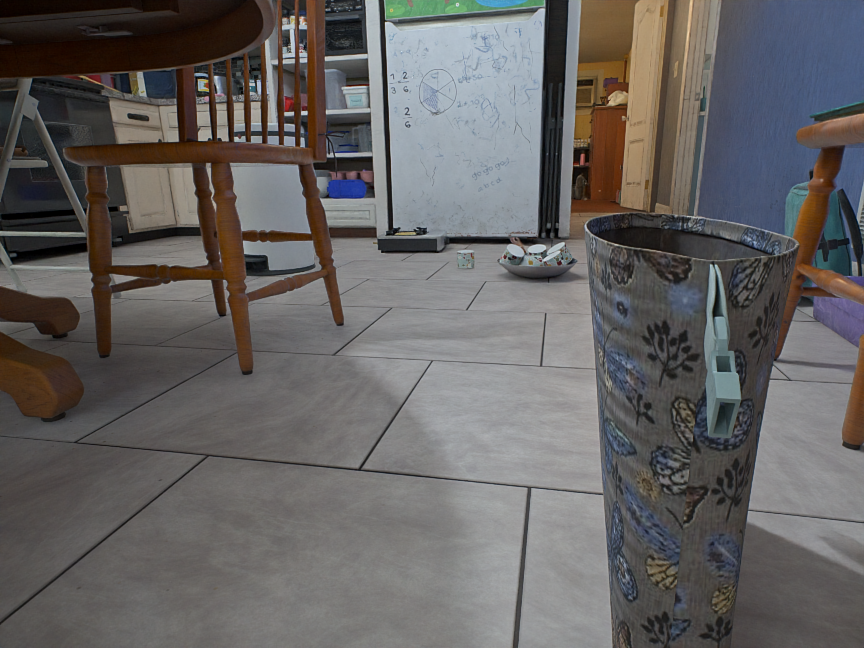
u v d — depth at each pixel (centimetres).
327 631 48.3
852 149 179.9
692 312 29.9
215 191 105.5
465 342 130.4
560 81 362.4
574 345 126.5
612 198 781.6
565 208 323.6
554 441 81.4
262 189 219.8
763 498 66.6
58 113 284.3
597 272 37.6
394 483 71.2
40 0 97.6
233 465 76.6
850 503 65.4
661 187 503.8
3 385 89.8
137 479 73.6
